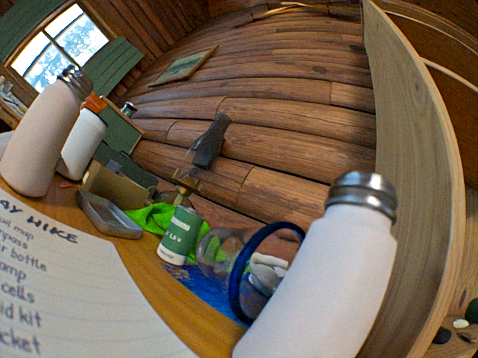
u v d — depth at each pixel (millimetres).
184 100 841
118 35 1207
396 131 197
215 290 138
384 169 243
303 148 444
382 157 267
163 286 101
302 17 932
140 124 928
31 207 59
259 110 584
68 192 139
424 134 104
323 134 473
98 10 824
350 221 54
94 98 355
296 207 392
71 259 57
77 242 76
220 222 457
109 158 371
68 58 893
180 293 104
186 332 62
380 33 223
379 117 318
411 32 176
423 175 102
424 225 83
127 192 242
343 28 681
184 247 158
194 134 660
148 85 1197
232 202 480
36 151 63
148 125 871
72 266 53
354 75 495
